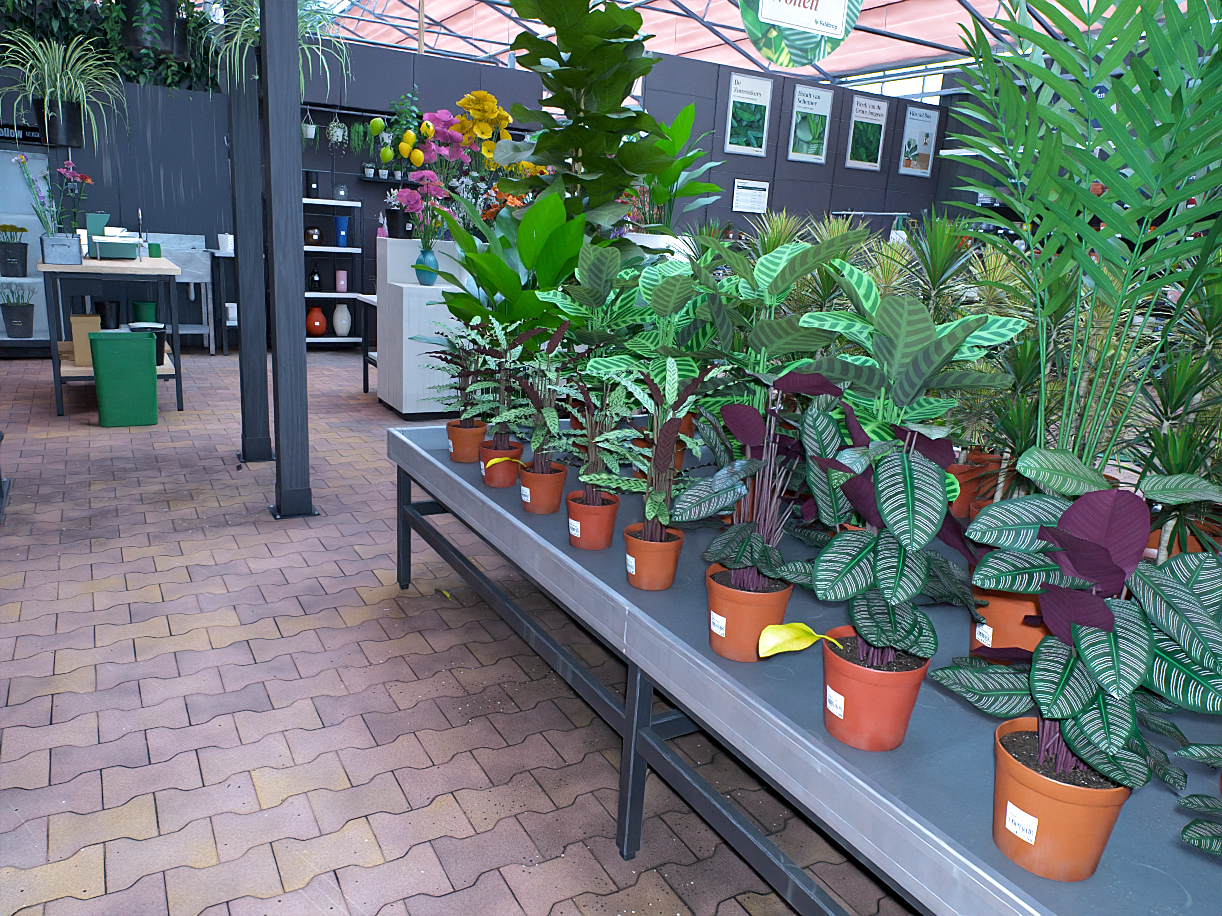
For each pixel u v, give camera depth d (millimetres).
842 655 1443
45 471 4246
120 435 4984
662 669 1612
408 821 1942
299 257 3600
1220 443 1973
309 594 3065
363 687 2482
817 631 1845
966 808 1287
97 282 6230
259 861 1794
